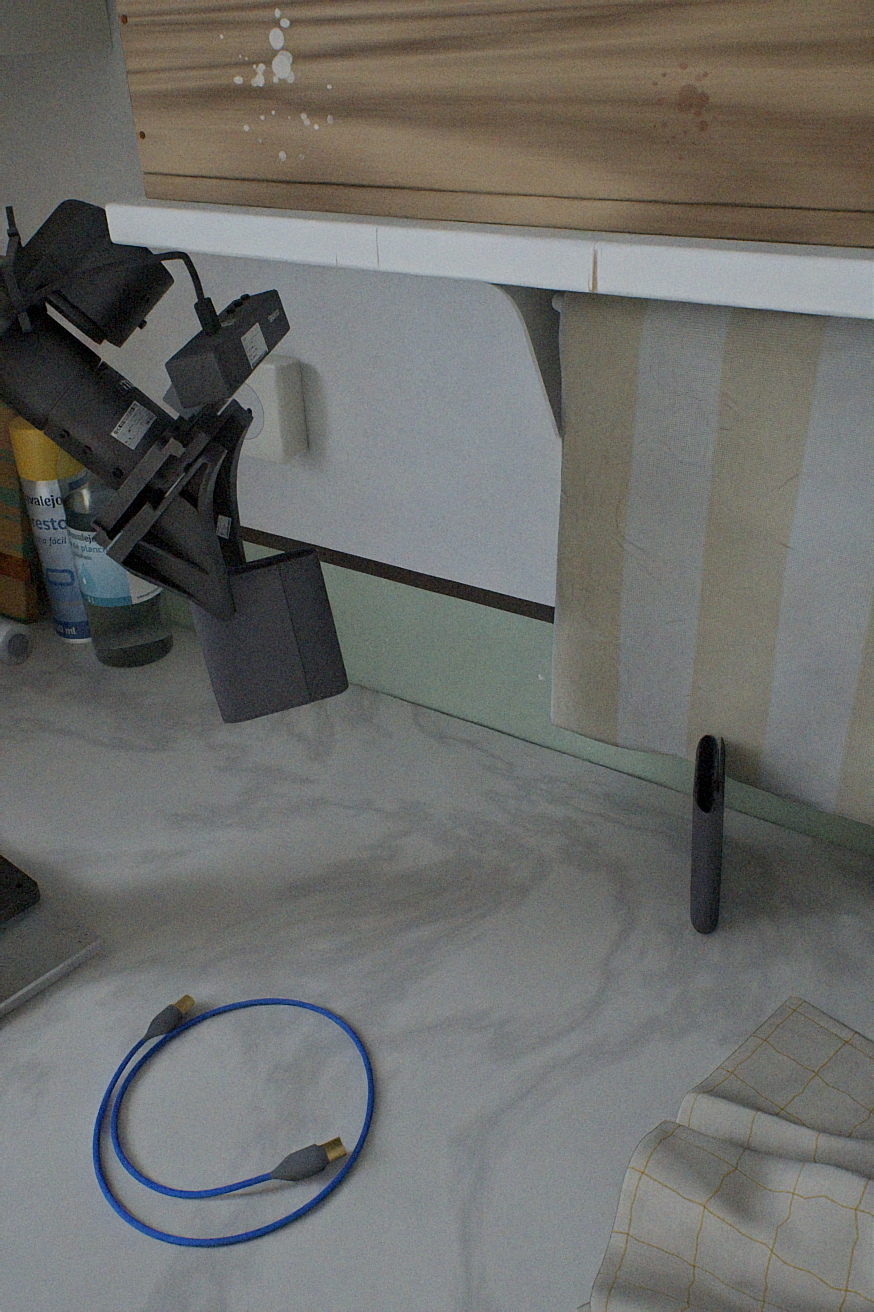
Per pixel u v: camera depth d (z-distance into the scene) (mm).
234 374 600
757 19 404
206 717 1032
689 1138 593
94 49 896
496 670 972
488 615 950
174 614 1196
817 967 740
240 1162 630
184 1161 632
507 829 875
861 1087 656
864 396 637
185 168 580
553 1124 644
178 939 784
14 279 600
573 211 473
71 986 749
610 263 452
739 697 775
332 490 988
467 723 1007
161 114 574
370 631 1039
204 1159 633
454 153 492
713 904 757
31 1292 572
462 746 976
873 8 384
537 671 946
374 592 1014
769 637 735
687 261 434
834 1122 636
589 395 738
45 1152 641
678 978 736
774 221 430
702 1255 555
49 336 647
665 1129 598
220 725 1019
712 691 786
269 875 838
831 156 410
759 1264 535
